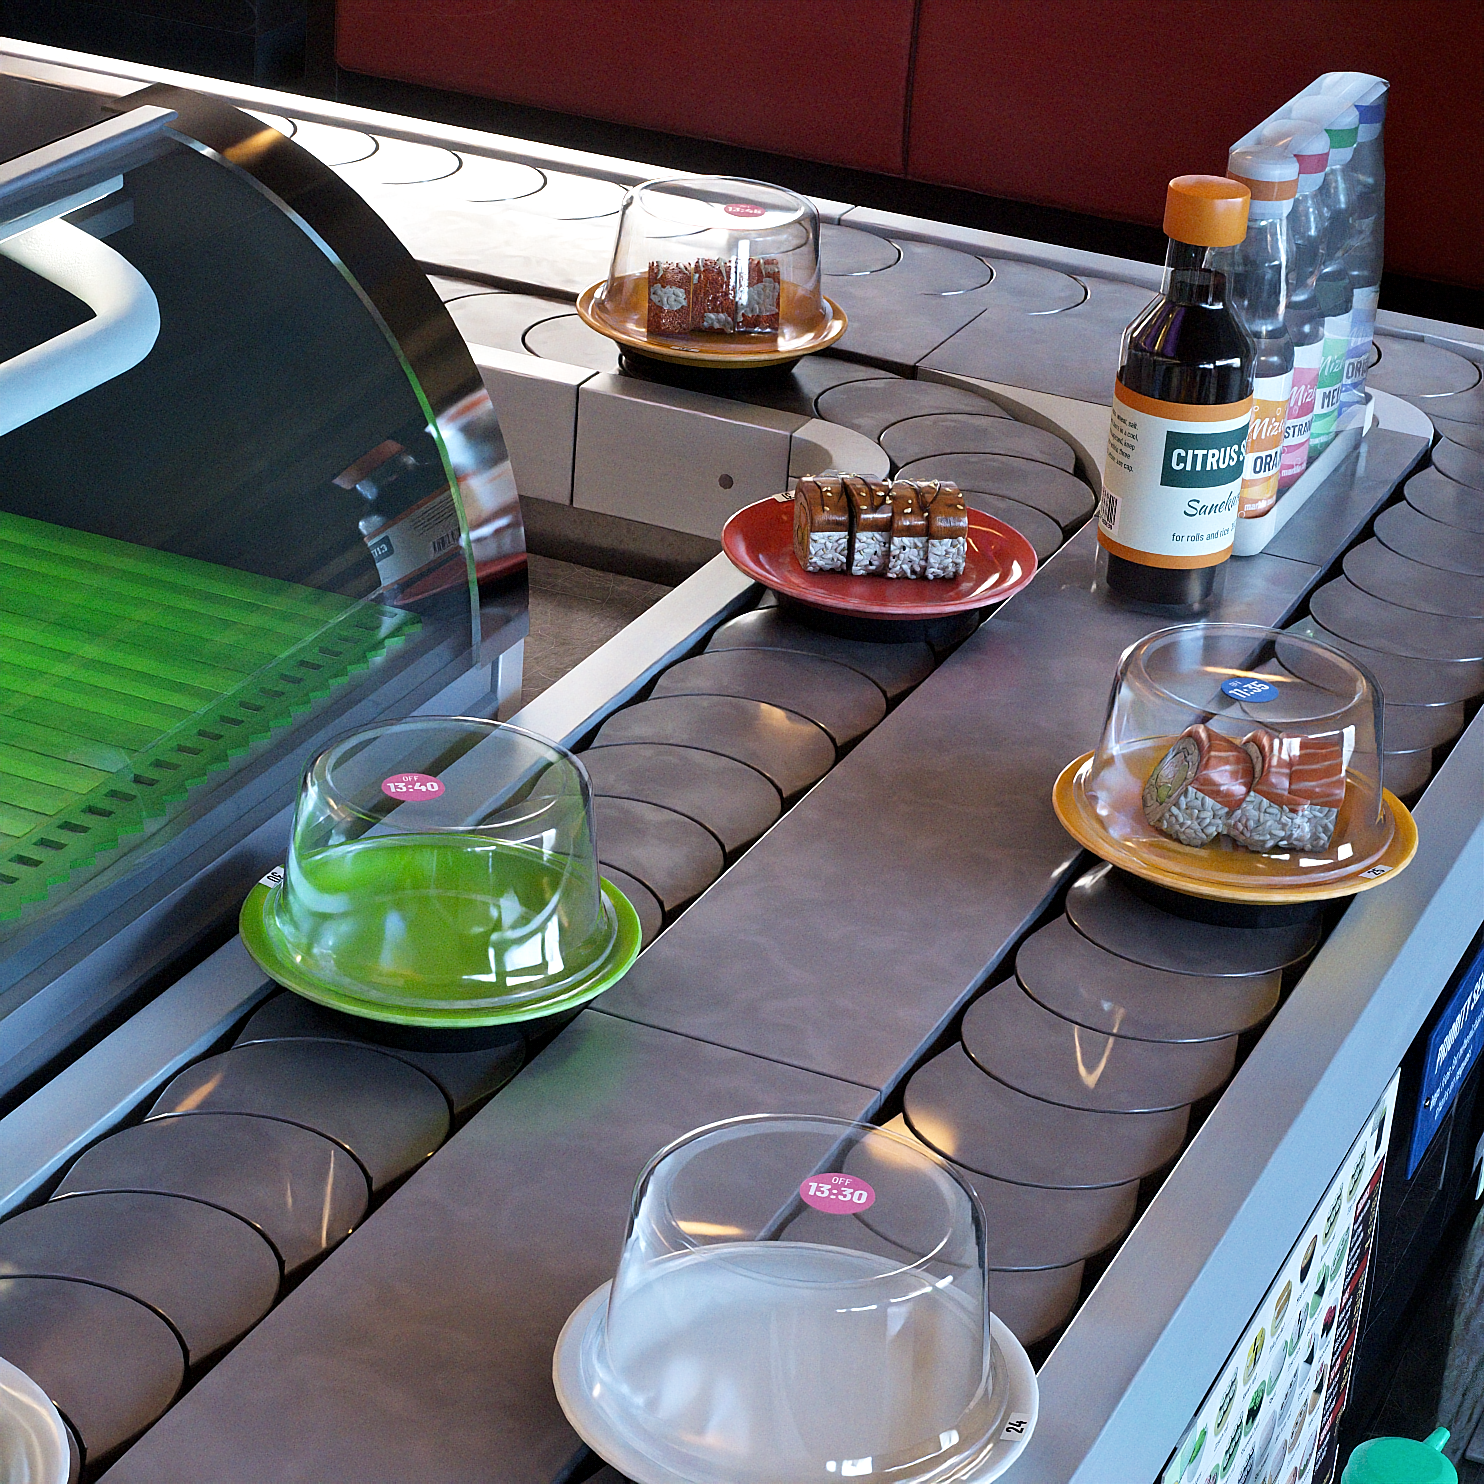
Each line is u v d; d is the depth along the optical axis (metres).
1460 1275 1.905
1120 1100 1.390
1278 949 1.508
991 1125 1.367
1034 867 1.549
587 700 1.665
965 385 2.087
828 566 1.771
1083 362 2.127
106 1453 1.152
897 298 2.206
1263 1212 1.359
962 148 4.202
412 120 2.466
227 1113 1.338
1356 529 1.929
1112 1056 1.419
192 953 1.443
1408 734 1.707
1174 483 1.768
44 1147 1.299
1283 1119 1.378
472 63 4.411
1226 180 1.749
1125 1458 1.234
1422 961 1.558
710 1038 1.401
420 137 2.442
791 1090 1.371
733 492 2.016
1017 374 2.100
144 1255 1.251
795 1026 1.414
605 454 2.040
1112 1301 1.261
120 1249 1.253
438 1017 1.347
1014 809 1.597
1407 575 1.881
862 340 2.133
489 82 4.414
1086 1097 1.390
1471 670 1.778
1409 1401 1.801
